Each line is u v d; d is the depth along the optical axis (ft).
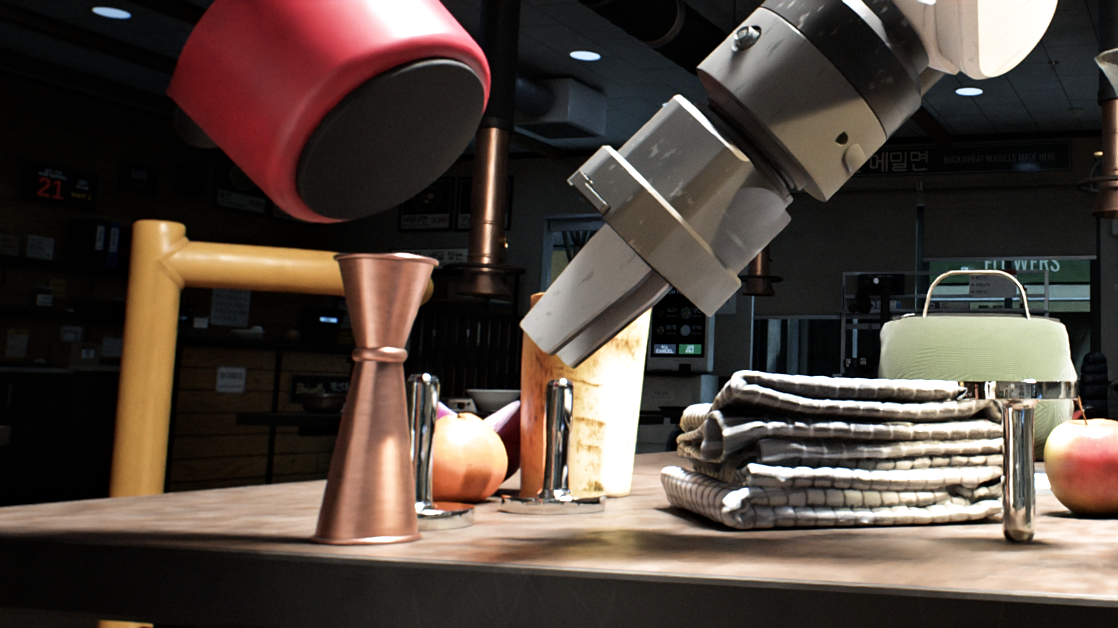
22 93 24.579
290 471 22.248
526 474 2.558
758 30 1.824
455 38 1.741
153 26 21.254
